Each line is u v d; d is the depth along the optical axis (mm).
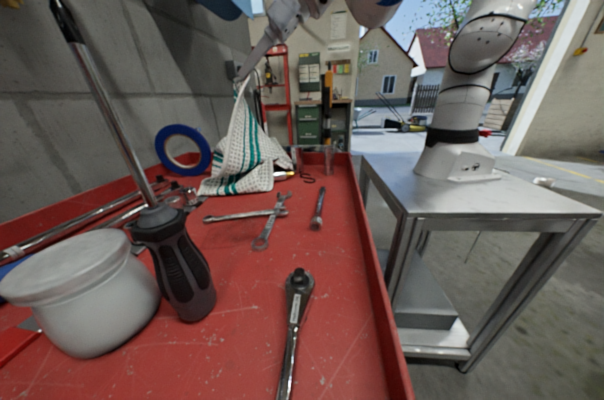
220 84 778
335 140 3196
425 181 545
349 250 222
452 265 1169
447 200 446
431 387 691
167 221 119
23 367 134
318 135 2950
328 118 980
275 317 158
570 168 2450
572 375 704
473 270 1130
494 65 470
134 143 450
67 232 264
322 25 2641
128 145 102
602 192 1877
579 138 2757
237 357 134
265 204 328
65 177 336
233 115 348
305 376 124
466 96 465
